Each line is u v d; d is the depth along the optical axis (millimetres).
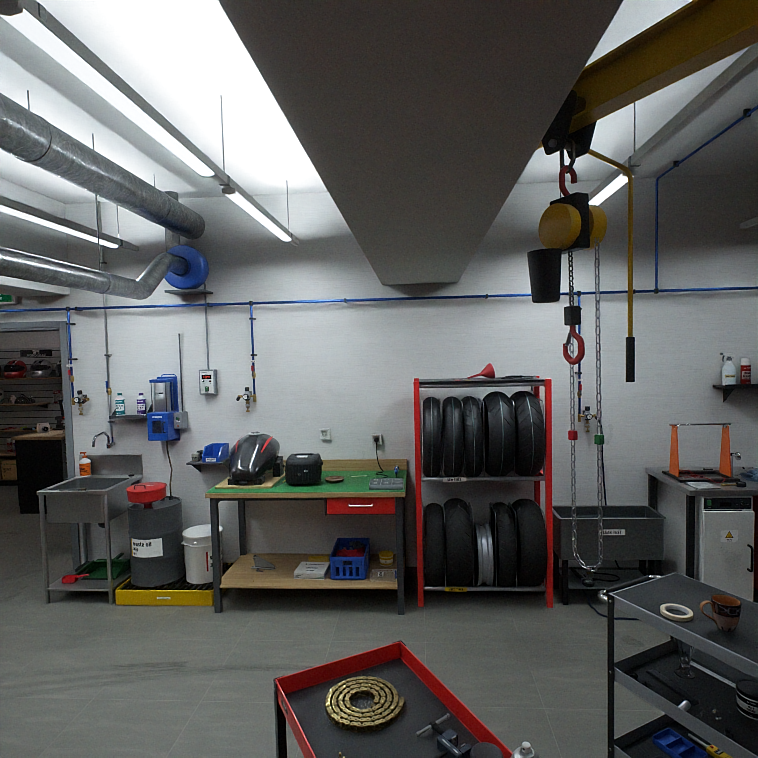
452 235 2438
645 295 4105
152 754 2478
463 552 3682
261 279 4297
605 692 2842
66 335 4422
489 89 1064
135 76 2402
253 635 3500
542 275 1554
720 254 4051
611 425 4179
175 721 2697
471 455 3666
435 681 1527
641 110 2879
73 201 4308
